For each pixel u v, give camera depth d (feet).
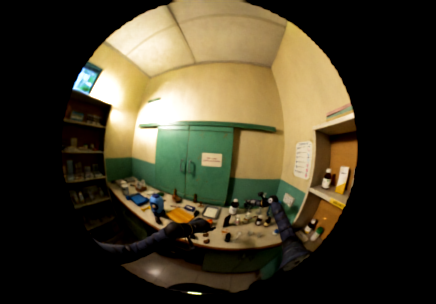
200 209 2.538
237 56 2.642
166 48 2.122
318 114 0.900
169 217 1.716
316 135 0.723
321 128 0.586
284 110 2.449
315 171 0.702
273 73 2.602
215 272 1.043
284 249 0.294
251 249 0.889
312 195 0.669
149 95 3.860
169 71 3.694
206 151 2.971
